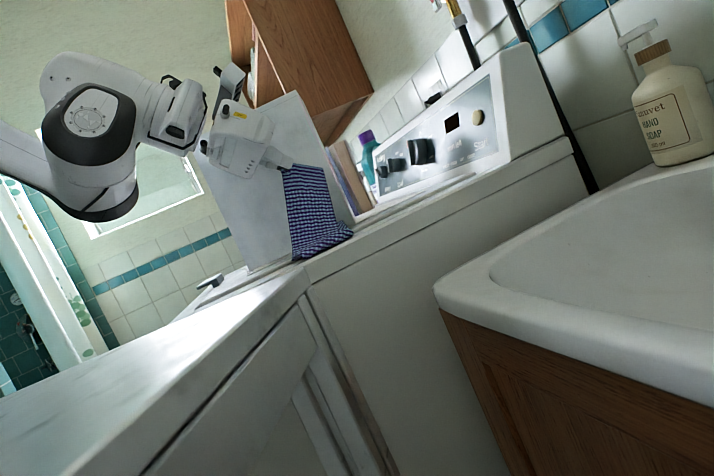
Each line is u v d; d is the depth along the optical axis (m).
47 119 0.449
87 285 2.081
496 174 0.604
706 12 0.492
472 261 0.488
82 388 0.219
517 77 0.617
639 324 0.223
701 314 0.423
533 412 0.388
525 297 0.323
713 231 0.461
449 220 0.583
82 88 0.468
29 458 0.129
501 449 0.491
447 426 0.576
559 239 0.489
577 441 0.338
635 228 0.504
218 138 0.522
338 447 0.304
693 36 0.514
